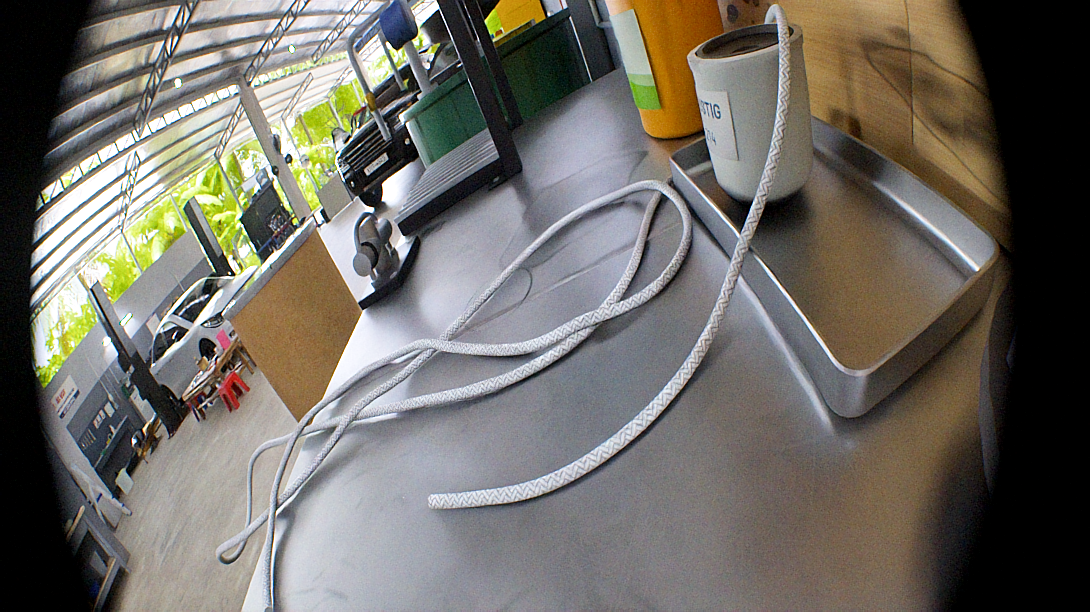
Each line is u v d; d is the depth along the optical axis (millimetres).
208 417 4114
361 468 243
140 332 7083
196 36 6194
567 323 224
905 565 67
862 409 103
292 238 1513
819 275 157
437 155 940
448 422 234
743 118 181
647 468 150
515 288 308
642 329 207
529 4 3372
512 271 323
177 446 4225
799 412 126
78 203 4474
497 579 147
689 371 166
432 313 353
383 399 291
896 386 99
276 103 13999
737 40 205
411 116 905
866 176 172
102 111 4304
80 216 4759
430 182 644
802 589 87
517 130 745
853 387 101
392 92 1051
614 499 148
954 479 67
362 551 189
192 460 3325
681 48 304
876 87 167
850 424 109
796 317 131
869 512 86
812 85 243
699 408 156
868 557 78
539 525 156
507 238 386
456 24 438
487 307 309
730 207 233
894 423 96
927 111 126
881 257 138
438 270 421
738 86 173
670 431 156
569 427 187
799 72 160
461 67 7226
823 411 120
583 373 208
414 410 261
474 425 221
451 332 300
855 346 123
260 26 8821
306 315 1409
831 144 202
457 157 680
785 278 169
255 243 9228
